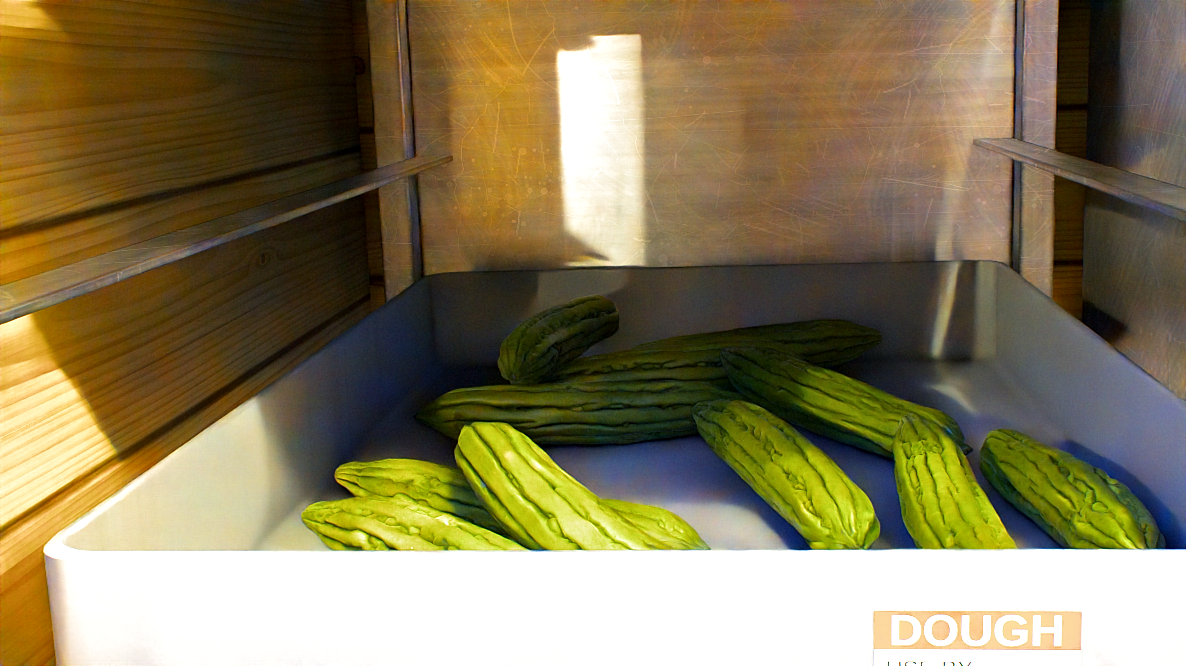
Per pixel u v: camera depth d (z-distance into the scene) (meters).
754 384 0.818
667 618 0.426
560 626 0.430
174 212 0.758
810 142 1.053
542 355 0.807
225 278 0.831
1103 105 0.996
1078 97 1.073
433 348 1.017
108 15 0.683
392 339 0.898
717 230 1.072
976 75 1.032
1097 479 0.589
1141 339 0.912
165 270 0.745
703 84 1.052
